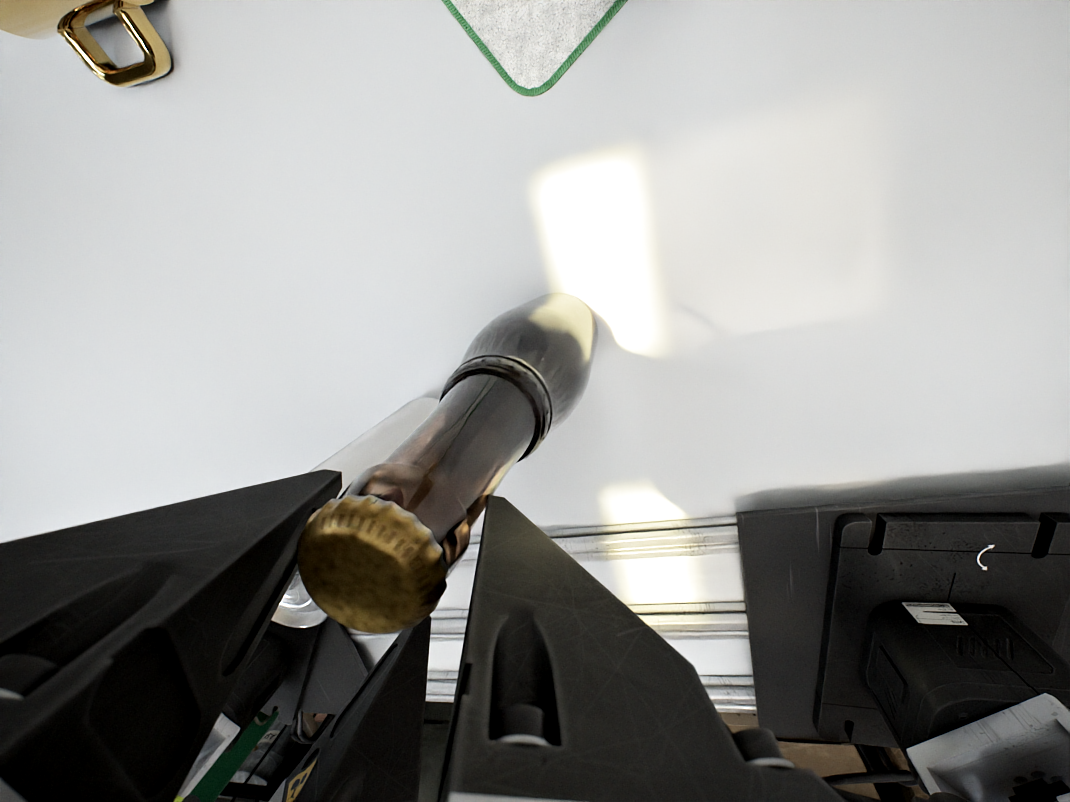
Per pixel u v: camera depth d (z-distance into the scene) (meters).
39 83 0.297
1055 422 0.247
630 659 0.054
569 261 0.269
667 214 0.249
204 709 0.057
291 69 0.261
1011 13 0.193
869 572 0.265
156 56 0.260
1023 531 0.238
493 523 0.084
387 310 0.306
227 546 0.060
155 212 0.315
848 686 0.299
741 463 0.294
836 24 0.205
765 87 0.219
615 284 0.269
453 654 0.425
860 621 0.279
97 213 0.325
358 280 0.302
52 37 0.262
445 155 0.261
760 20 0.210
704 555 0.326
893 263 0.235
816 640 0.303
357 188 0.279
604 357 0.287
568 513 0.338
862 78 0.211
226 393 0.363
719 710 0.353
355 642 0.450
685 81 0.225
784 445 0.284
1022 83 0.200
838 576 0.270
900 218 0.228
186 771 0.056
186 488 0.416
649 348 0.279
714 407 0.284
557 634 0.056
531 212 0.263
